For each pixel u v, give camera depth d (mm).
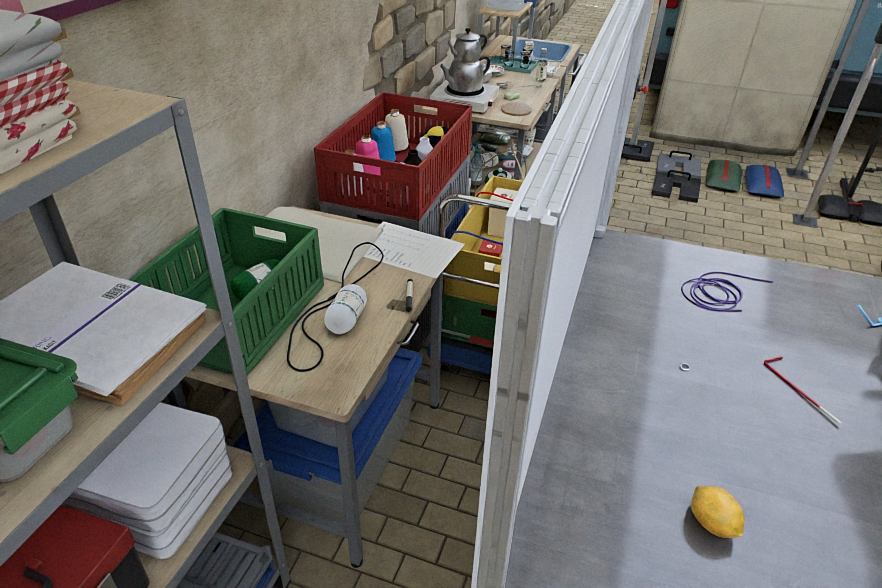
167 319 1218
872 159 4322
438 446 2341
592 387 1437
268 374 1592
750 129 4061
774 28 3721
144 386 1152
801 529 1171
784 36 3727
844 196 3870
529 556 1114
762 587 1083
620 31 850
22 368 1011
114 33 1500
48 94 872
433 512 2125
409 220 2349
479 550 727
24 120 848
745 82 3924
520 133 3180
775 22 3703
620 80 1497
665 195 3849
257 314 1564
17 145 848
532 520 1169
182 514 1376
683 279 1771
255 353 1588
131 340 1170
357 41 2625
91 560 1166
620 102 1715
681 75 4007
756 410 1395
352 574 1952
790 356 1534
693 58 3932
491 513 680
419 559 2000
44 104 870
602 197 1883
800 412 1394
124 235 1655
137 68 1583
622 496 1214
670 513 1189
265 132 2143
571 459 1279
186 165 1090
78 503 1345
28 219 1387
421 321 2669
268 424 2012
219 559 1727
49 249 1353
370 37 2746
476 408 2490
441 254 2026
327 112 2527
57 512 1240
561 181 513
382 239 2087
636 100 5089
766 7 3677
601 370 1480
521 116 3179
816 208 3789
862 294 1735
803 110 3915
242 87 1974
